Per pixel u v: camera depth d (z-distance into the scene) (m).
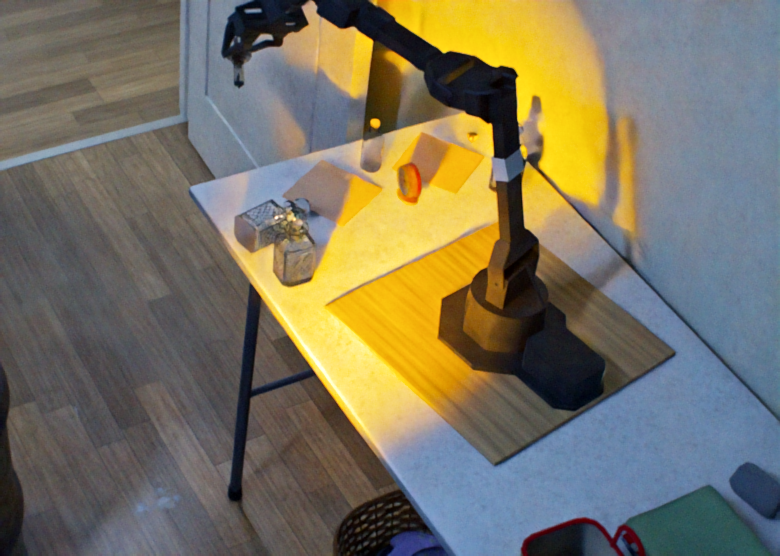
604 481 2.103
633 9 2.291
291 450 3.102
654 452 2.155
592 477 2.107
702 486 2.112
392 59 3.044
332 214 2.492
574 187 2.586
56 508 2.917
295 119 3.174
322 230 2.461
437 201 2.551
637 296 2.415
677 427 2.198
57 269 3.450
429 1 2.843
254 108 3.380
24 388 3.154
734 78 2.126
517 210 2.164
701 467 2.141
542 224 2.532
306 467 3.071
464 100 2.047
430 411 2.175
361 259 2.416
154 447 3.068
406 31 2.135
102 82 4.042
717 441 2.184
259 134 3.394
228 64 3.461
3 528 2.533
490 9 2.659
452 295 2.343
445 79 2.081
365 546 2.879
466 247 2.450
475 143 2.690
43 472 2.983
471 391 2.200
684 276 2.374
